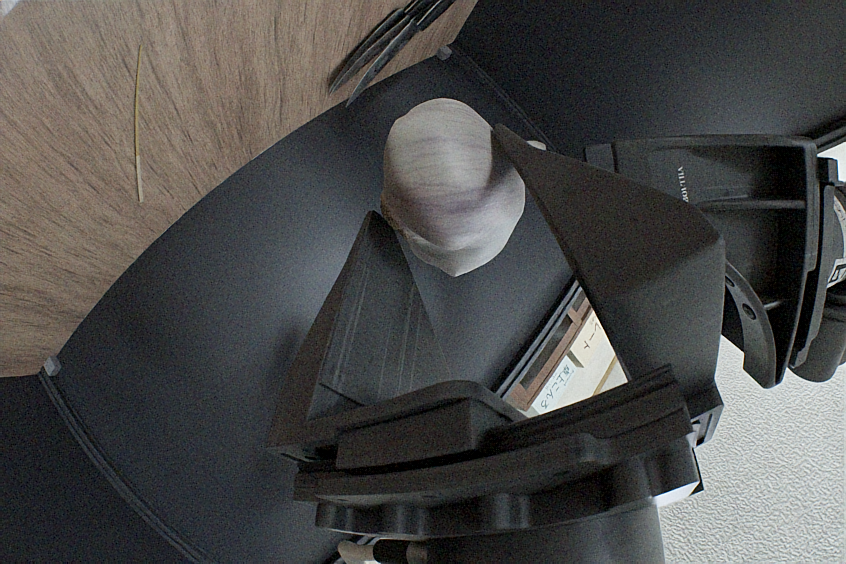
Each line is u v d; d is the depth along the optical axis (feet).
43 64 0.340
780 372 0.256
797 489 1.189
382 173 2.162
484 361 2.152
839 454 0.929
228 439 1.543
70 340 1.253
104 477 1.090
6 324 0.655
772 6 0.645
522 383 3.788
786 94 0.930
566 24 1.773
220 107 1.257
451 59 2.582
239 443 1.560
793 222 0.225
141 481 1.261
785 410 1.927
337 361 0.259
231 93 1.239
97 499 0.901
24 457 0.563
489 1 2.000
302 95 1.728
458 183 0.274
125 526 0.942
